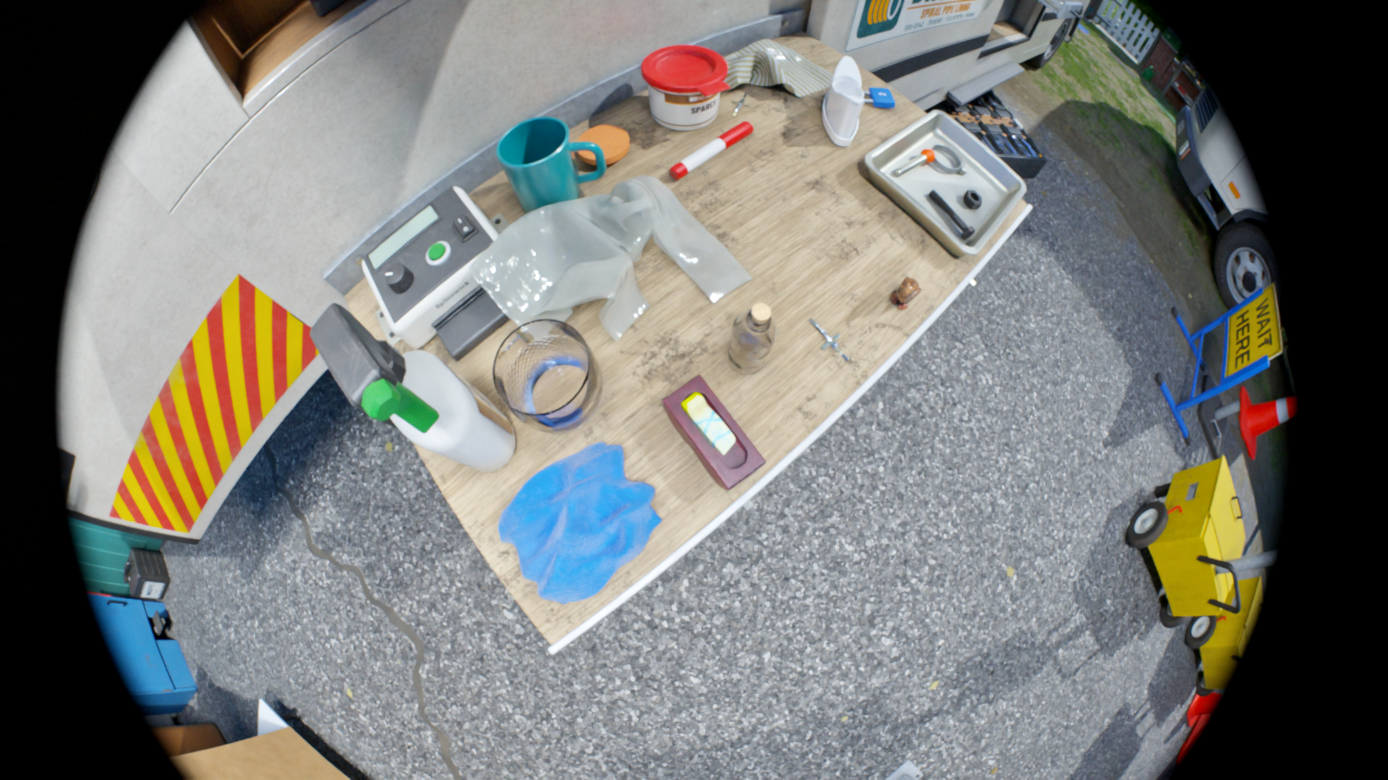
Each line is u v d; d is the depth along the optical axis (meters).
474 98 0.440
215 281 0.465
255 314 0.583
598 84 0.534
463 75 0.402
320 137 0.329
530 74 0.463
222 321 0.522
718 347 0.479
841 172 0.546
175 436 0.527
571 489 0.405
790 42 0.638
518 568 0.421
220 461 0.680
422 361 0.324
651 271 0.504
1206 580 0.743
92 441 0.301
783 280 0.500
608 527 0.406
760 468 0.446
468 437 0.350
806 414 0.460
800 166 0.548
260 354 0.645
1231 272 1.375
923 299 0.495
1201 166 1.188
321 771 0.810
